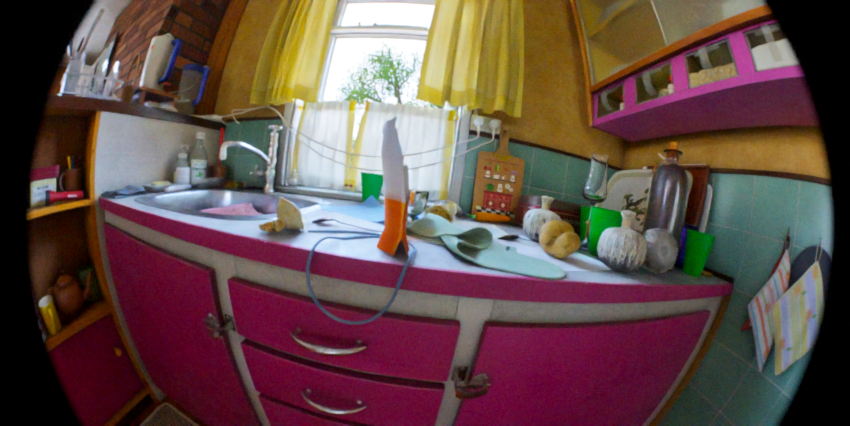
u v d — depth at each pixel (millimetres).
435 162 823
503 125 756
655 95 460
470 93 656
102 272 251
